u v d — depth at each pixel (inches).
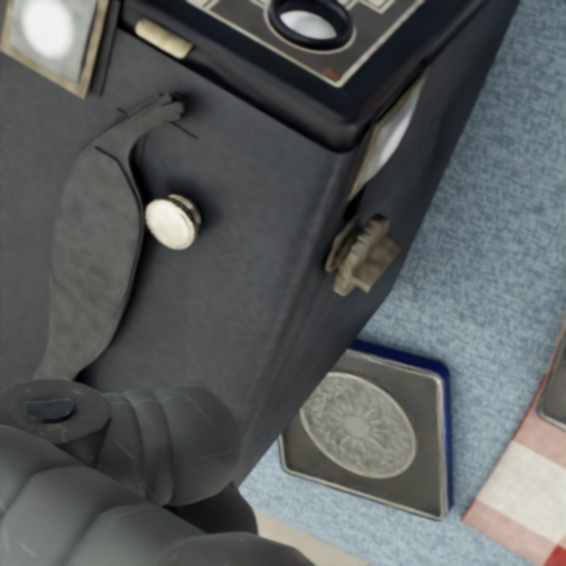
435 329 16.48
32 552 4.93
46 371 13.44
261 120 10.52
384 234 11.87
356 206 11.78
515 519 17.49
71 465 5.31
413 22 11.02
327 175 10.54
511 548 17.82
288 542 23.59
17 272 12.99
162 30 10.51
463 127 14.41
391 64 10.65
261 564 4.79
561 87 13.80
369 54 10.70
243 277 11.56
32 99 11.61
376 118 10.50
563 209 14.62
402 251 15.35
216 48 10.39
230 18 10.62
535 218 14.87
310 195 10.71
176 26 10.45
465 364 16.55
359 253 11.48
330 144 10.36
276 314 11.65
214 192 11.18
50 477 5.04
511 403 16.52
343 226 11.79
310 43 10.55
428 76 11.37
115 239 11.81
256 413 12.88
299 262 11.22
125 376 13.06
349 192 11.03
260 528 23.77
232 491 7.77
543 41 13.61
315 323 13.02
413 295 16.35
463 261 15.69
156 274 12.06
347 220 11.91
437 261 15.88
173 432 7.04
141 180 11.51
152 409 7.07
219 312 11.94
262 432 13.75
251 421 12.88
